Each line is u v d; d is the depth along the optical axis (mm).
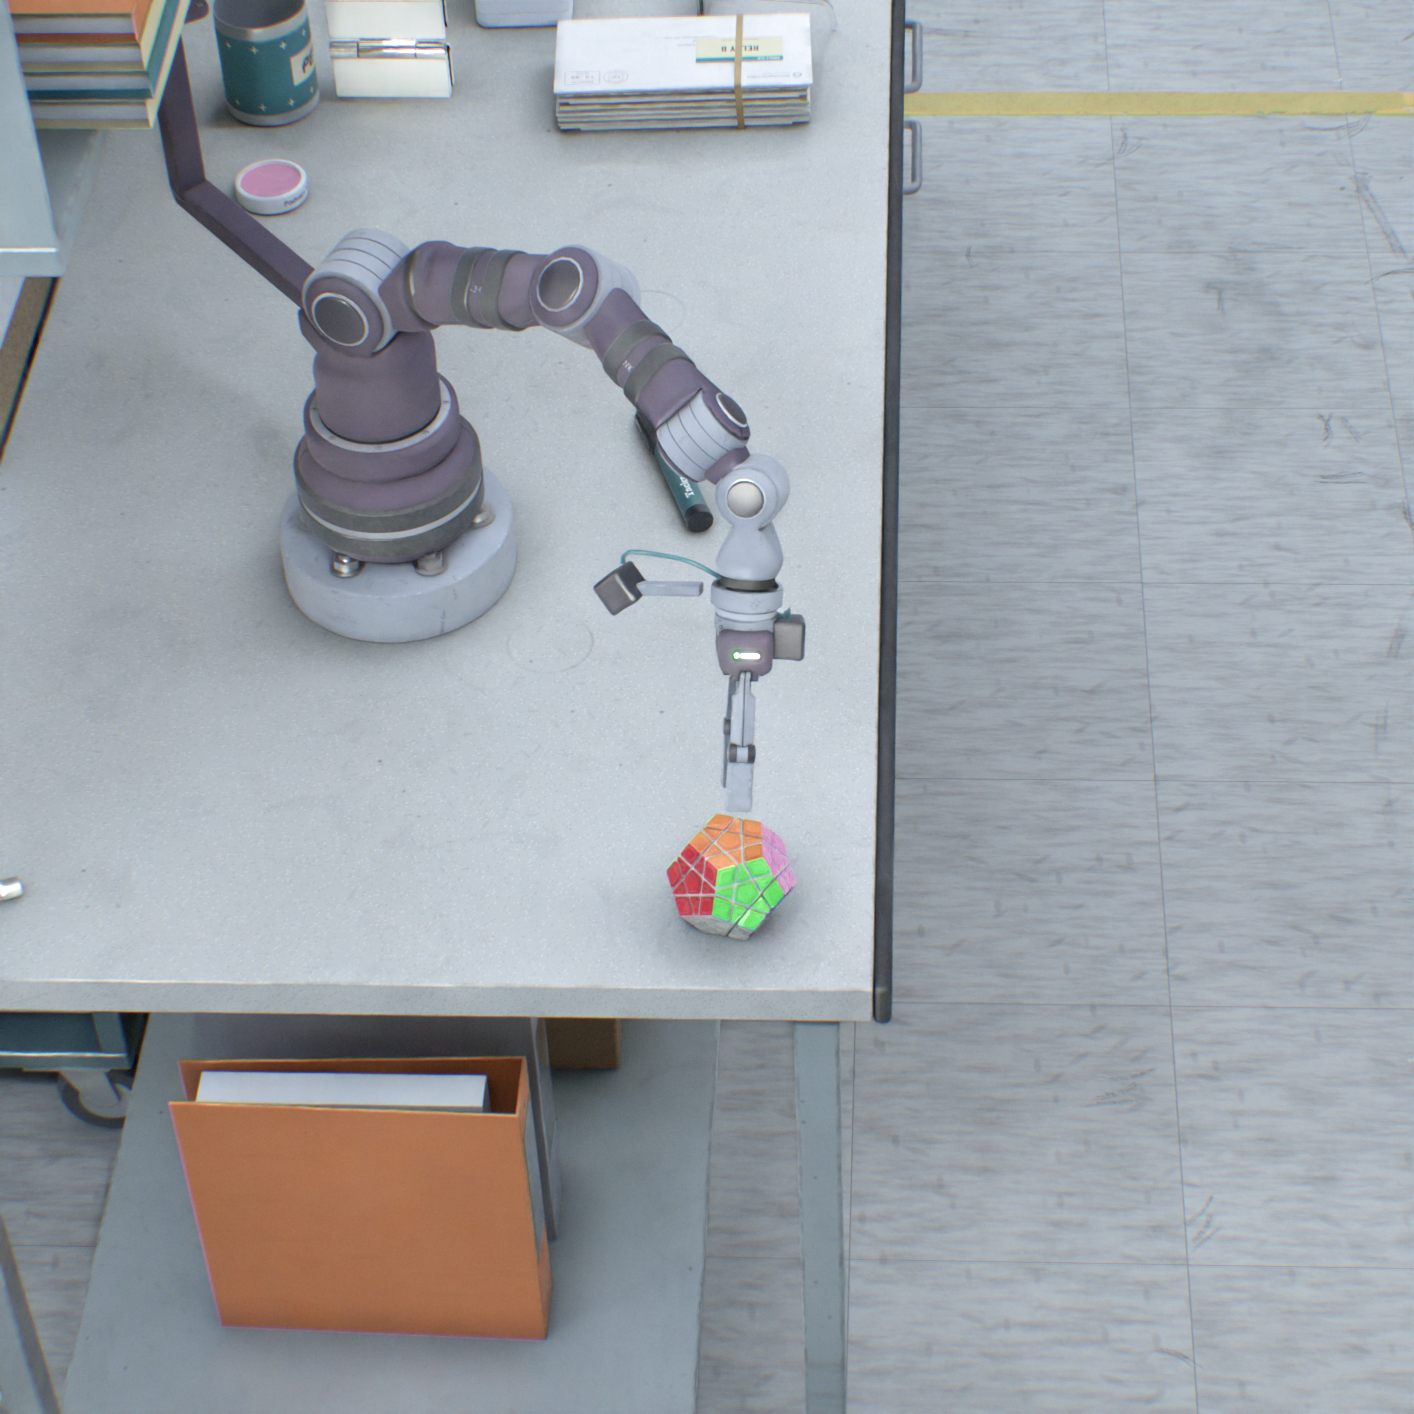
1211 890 3326
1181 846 3371
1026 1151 3092
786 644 2107
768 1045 3195
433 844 2237
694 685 2343
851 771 2276
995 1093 3143
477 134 2854
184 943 2177
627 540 2459
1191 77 4392
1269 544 3705
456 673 2359
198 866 2228
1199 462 3813
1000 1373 2913
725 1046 3196
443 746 2305
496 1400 2677
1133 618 3623
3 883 2204
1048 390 3918
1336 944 3268
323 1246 2652
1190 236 4133
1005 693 3543
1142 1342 2933
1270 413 3874
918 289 4069
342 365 2284
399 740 2311
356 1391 2687
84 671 2372
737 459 2072
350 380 2278
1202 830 3387
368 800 2269
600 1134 2873
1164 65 4414
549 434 2552
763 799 2258
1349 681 3540
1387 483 3776
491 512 2412
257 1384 2695
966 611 3639
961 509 3765
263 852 2236
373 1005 2161
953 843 3384
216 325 2666
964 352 3975
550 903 2194
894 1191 3062
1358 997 3217
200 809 2267
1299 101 4343
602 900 2194
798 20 2888
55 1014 3054
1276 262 4088
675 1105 2894
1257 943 3272
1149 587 3659
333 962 2161
